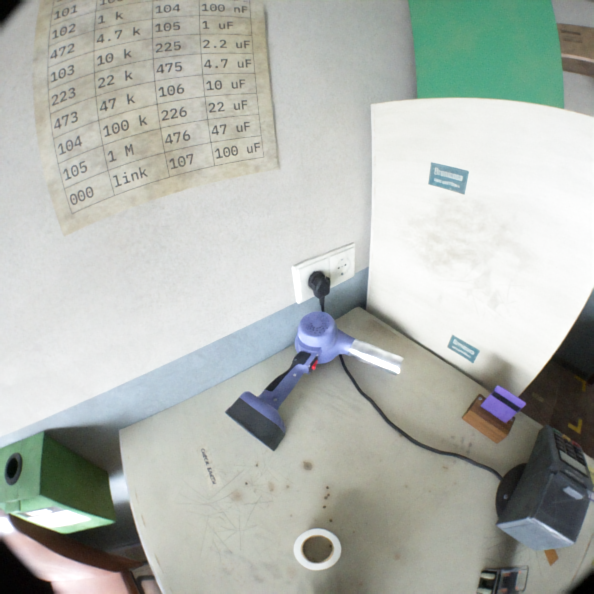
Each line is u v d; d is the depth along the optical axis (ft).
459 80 0.848
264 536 0.560
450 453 0.779
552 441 0.479
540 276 0.690
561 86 0.413
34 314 0.502
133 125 0.549
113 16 0.251
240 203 0.964
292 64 0.778
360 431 0.988
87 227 0.590
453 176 0.887
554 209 0.554
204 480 0.764
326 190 1.219
